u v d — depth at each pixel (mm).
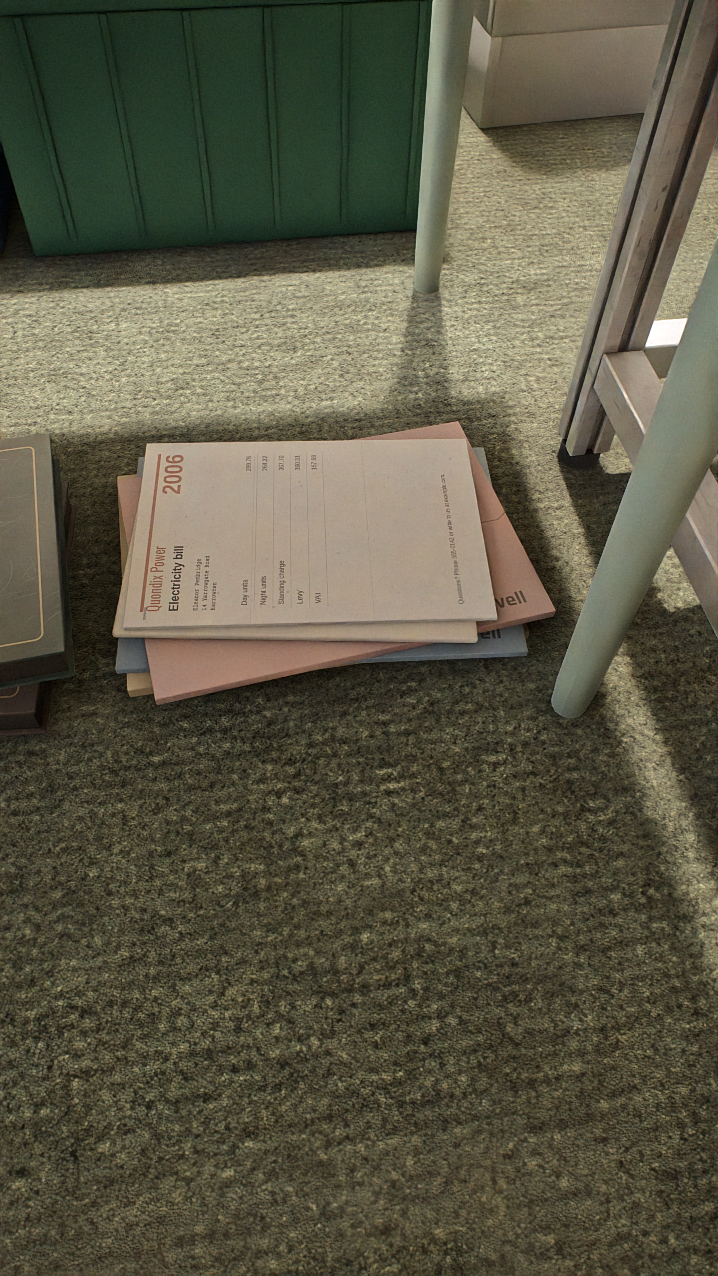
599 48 1200
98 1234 489
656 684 710
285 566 724
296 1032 552
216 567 721
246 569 721
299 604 701
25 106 900
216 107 932
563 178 1176
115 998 561
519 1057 547
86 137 933
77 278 1015
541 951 585
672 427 448
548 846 628
